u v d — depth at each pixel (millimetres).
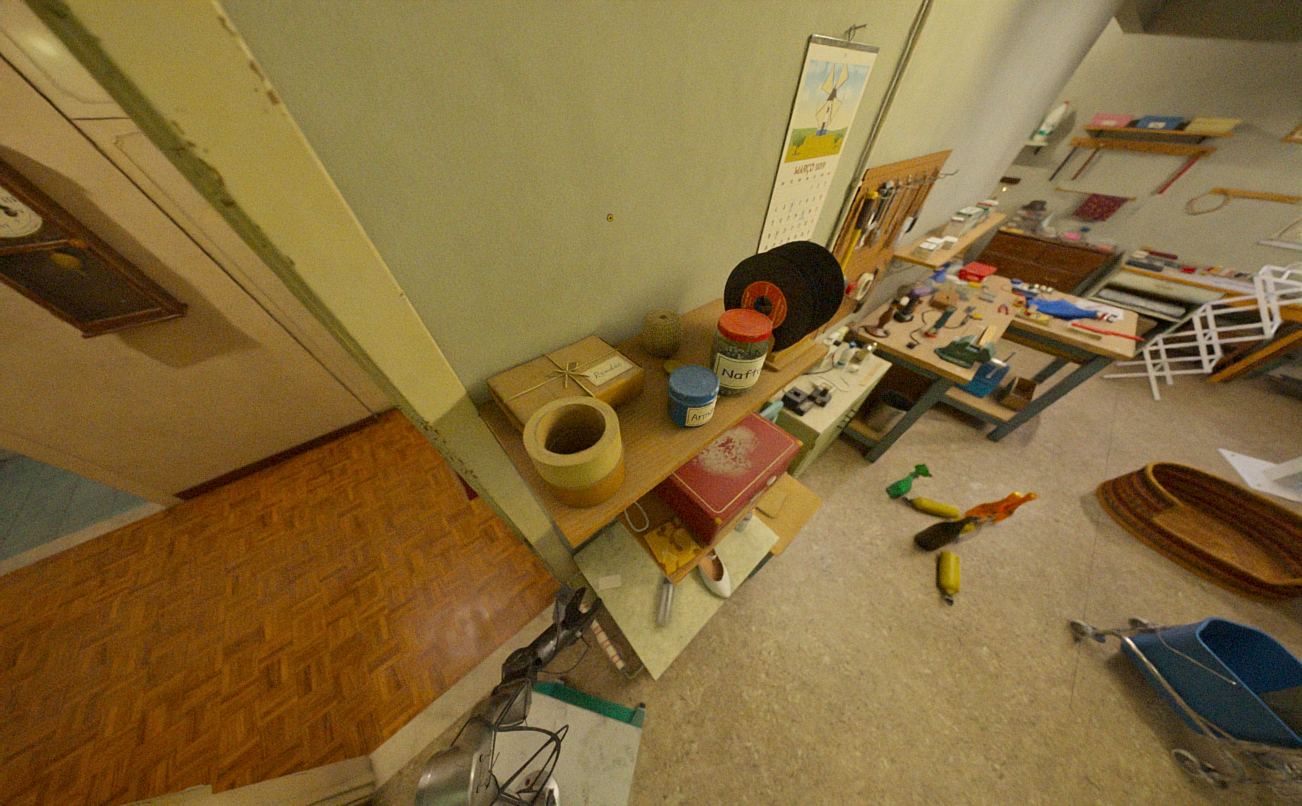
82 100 1123
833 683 1384
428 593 1600
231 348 1690
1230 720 1131
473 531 1825
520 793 686
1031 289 2190
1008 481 2124
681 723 1289
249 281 1609
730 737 1263
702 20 391
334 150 264
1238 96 2510
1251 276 2753
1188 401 2718
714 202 579
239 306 1624
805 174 703
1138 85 2772
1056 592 1653
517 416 407
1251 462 2256
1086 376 1860
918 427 2453
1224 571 1654
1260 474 2184
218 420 1818
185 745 1223
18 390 1355
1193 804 1163
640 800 1148
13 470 2052
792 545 1800
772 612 1568
